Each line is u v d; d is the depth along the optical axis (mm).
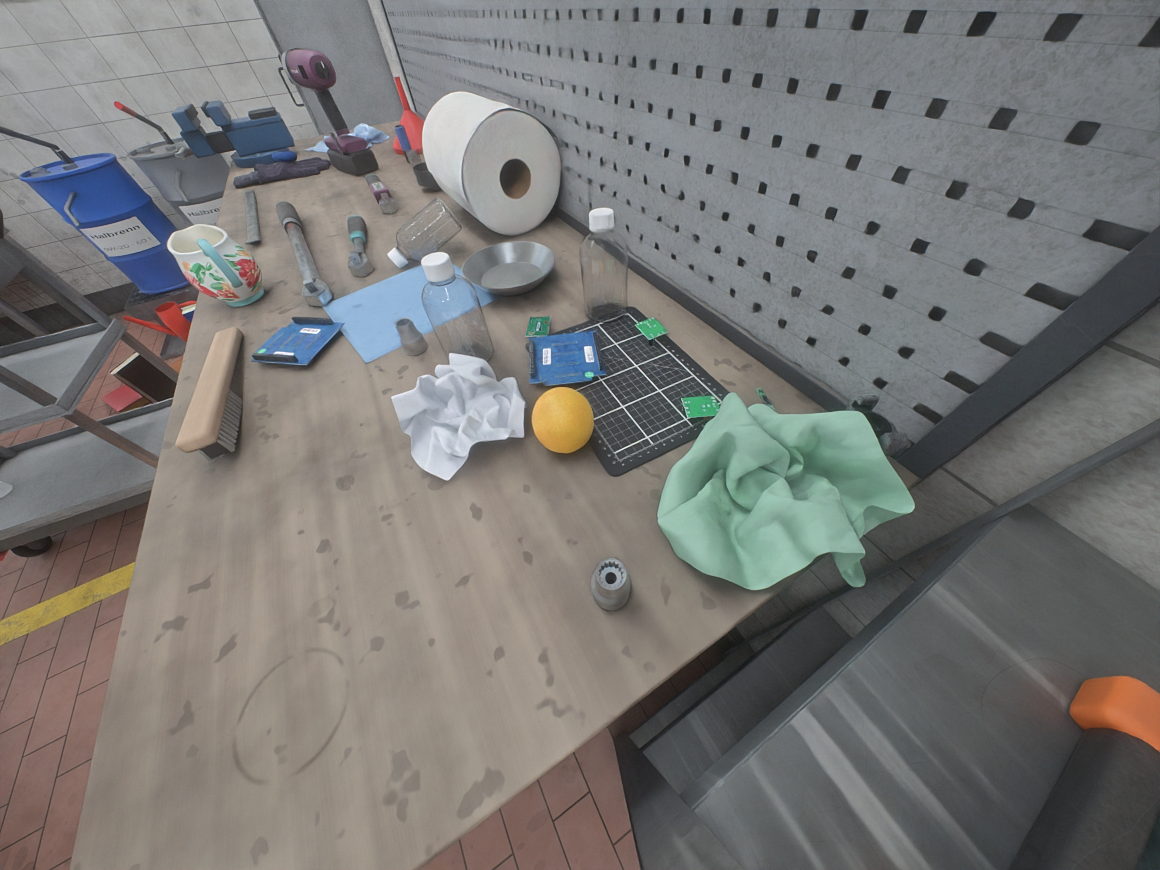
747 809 195
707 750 480
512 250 612
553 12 507
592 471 359
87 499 1200
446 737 236
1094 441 248
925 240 282
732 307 453
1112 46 171
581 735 233
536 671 256
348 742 236
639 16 391
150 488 1221
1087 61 178
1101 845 161
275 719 246
